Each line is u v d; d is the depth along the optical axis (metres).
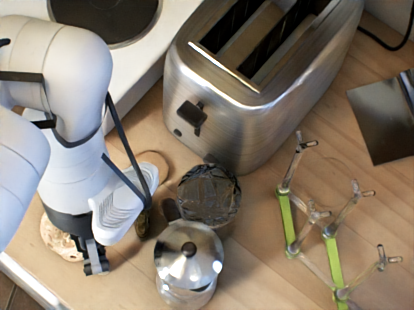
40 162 0.498
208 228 0.780
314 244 0.929
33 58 0.517
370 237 0.934
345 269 0.917
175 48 0.816
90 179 0.639
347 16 0.838
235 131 0.826
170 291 0.831
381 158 0.974
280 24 0.850
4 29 0.527
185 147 0.975
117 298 0.895
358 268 0.918
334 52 0.858
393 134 0.984
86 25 0.944
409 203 0.954
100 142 0.623
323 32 0.829
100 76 0.528
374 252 0.927
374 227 0.940
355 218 0.944
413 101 0.986
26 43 0.520
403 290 0.909
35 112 0.602
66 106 0.527
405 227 0.941
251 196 0.951
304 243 0.929
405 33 1.044
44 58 0.516
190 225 0.777
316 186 0.959
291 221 0.918
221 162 0.924
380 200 0.954
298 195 0.953
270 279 0.910
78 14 0.950
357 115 0.999
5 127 0.483
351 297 0.904
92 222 0.647
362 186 0.961
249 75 0.883
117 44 0.942
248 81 0.801
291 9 0.848
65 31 0.528
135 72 0.931
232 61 0.810
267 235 0.931
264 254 0.922
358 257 0.924
